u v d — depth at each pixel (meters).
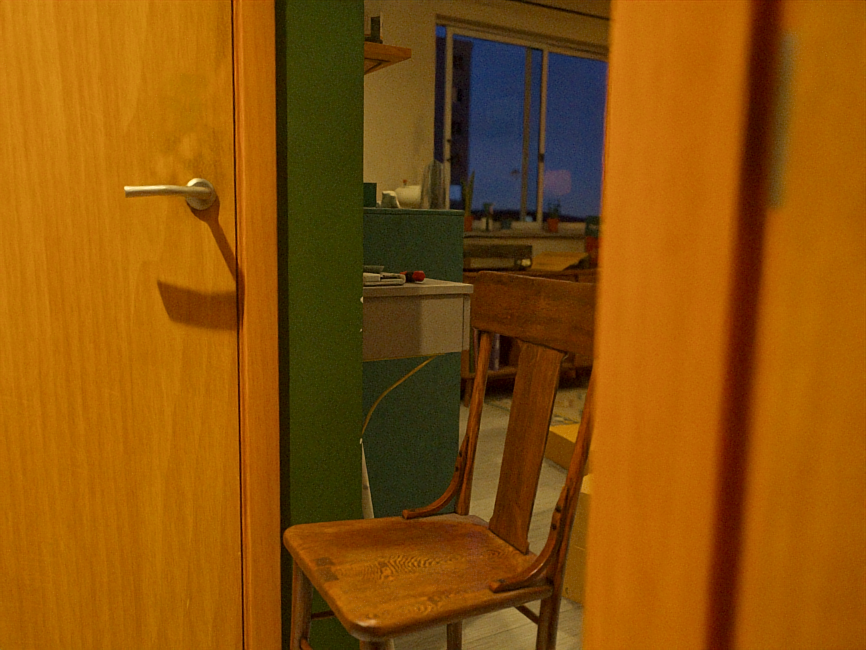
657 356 0.432
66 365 1.145
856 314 0.300
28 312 1.110
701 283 0.403
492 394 4.403
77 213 1.127
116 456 1.199
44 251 1.111
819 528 0.318
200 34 1.186
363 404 2.063
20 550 1.144
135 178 1.163
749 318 0.393
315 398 1.364
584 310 1.143
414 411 2.151
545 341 1.236
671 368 0.424
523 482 1.247
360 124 1.343
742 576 0.405
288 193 1.290
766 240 0.382
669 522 0.431
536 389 1.249
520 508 1.245
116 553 1.218
